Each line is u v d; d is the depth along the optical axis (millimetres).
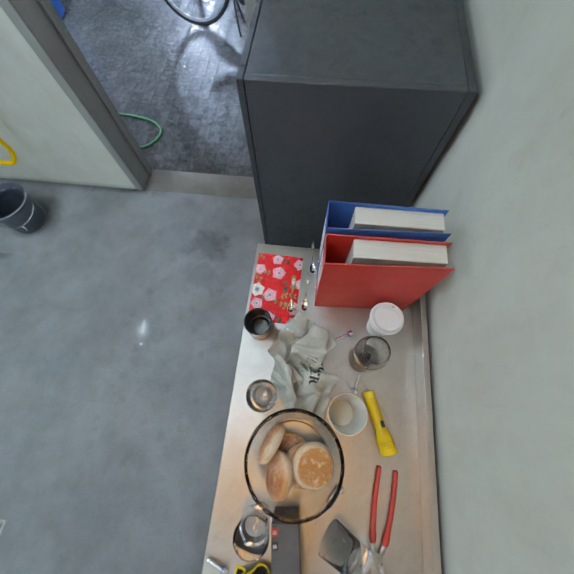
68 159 2002
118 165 1999
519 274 521
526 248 511
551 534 409
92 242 2066
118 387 1709
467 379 646
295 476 685
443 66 718
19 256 2038
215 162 2302
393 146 851
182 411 1654
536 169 506
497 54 656
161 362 1755
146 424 1634
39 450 1599
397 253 665
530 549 441
